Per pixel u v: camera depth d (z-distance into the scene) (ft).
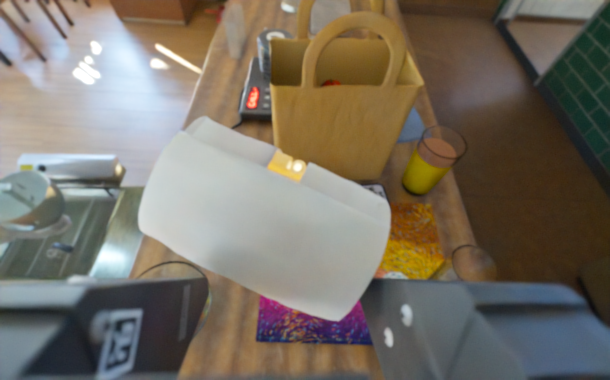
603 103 6.202
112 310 0.211
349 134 1.734
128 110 6.668
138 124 6.443
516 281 4.919
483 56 8.756
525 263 5.109
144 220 0.399
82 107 6.641
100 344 0.198
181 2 8.325
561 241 5.392
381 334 0.370
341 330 1.591
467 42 9.156
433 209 2.065
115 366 0.214
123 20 8.771
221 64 2.871
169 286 0.314
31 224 3.671
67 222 4.359
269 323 1.591
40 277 4.026
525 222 5.579
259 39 2.419
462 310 0.203
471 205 5.729
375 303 0.397
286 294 0.400
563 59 7.206
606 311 4.262
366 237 0.374
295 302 0.407
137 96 6.945
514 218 5.616
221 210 0.375
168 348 0.315
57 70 7.315
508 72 8.358
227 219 0.375
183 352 0.363
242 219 0.374
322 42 1.228
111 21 8.704
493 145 6.686
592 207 5.863
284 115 1.557
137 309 0.247
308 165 0.395
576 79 6.837
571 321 0.186
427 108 2.672
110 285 0.208
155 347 0.283
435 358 0.238
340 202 0.381
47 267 4.273
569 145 6.823
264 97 2.465
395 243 1.899
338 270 0.373
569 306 0.195
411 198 2.107
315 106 1.526
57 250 4.419
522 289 0.203
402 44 1.267
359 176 2.128
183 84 7.281
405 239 1.919
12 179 3.863
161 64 7.682
